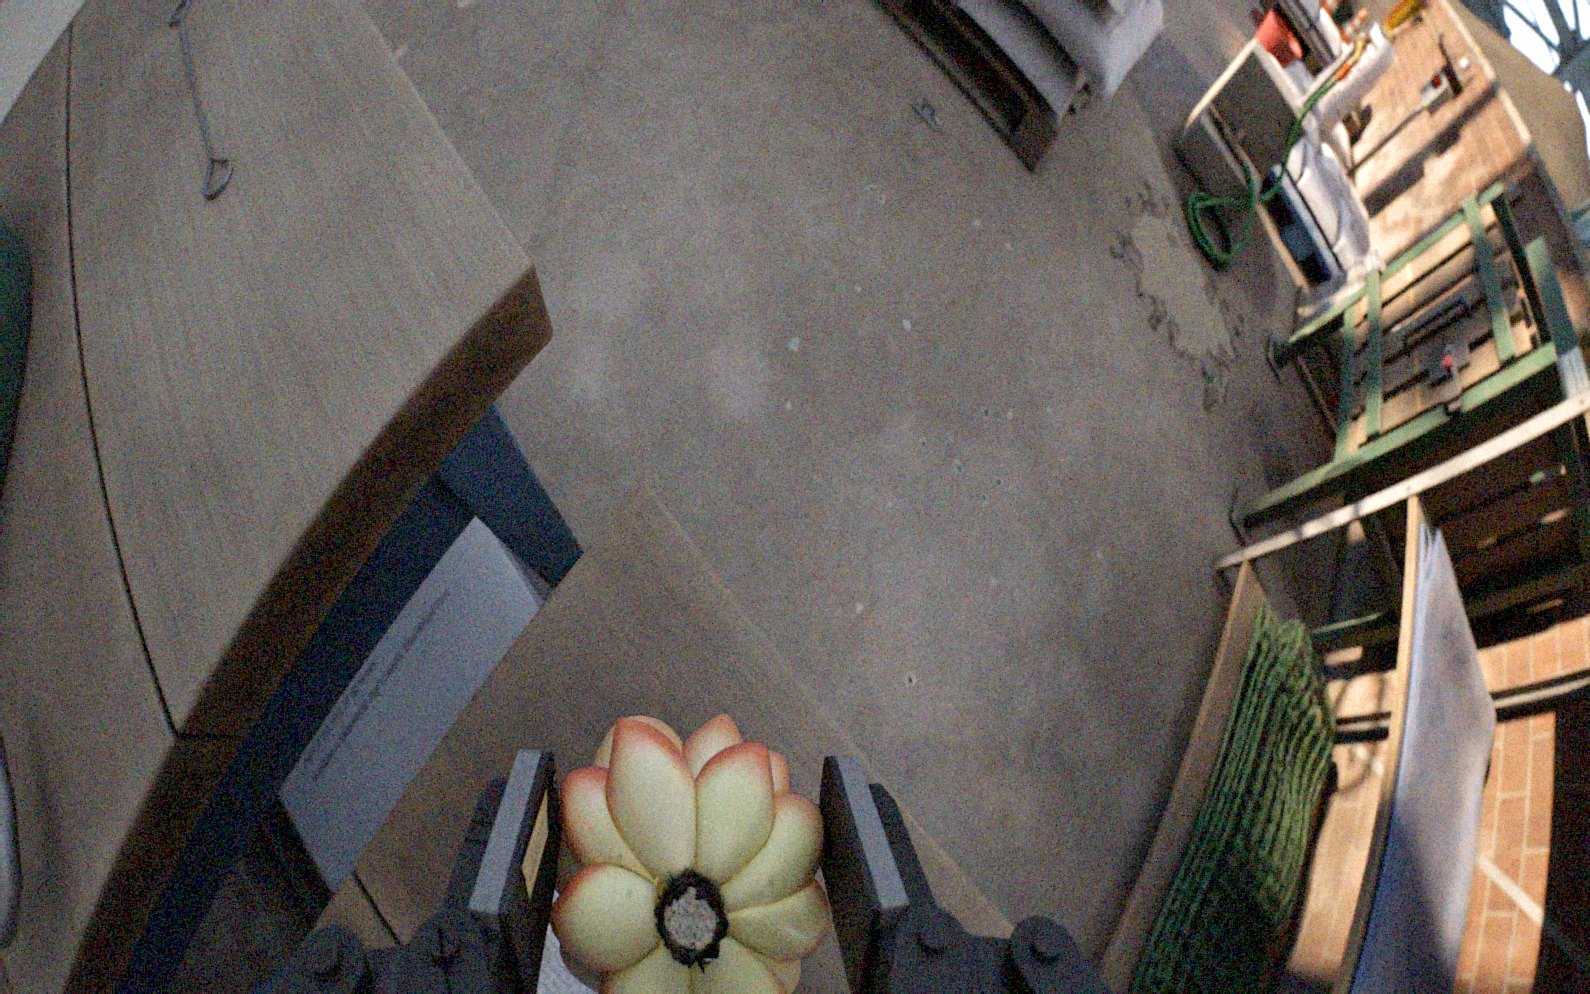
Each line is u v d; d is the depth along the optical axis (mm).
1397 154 2222
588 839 94
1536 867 464
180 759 97
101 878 68
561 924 86
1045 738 1100
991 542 1166
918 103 1404
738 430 1075
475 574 654
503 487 284
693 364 1080
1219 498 1413
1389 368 1030
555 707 185
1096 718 1143
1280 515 1284
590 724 187
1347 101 2088
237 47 139
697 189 1173
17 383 75
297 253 135
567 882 99
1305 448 1635
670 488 1016
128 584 96
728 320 1121
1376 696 1151
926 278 1277
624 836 94
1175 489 1362
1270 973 992
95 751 77
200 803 112
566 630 192
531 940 79
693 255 1133
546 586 736
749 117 1256
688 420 1053
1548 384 524
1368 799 1014
